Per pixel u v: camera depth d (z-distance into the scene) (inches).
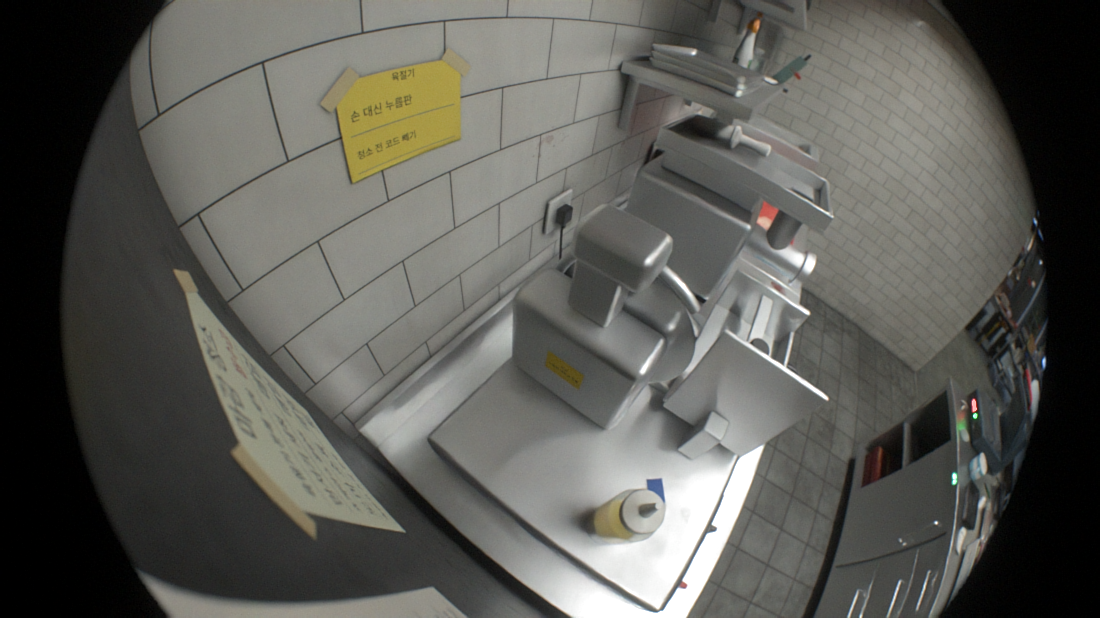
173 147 5.66
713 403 20.24
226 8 4.42
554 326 19.45
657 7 22.55
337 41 8.51
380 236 15.76
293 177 10.33
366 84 10.49
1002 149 26.23
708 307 37.87
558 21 16.16
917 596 16.07
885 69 45.98
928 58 34.08
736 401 18.86
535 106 19.53
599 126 27.26
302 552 3.02
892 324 79.23
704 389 20.08
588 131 26.33
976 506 17.55
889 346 82.95
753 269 43.99
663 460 22.42
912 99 44.87
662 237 15.32
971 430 27.00
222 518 2.00
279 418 7.08
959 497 20.52
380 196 14.46
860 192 69.23
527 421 23.46
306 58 8.03
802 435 62.91
